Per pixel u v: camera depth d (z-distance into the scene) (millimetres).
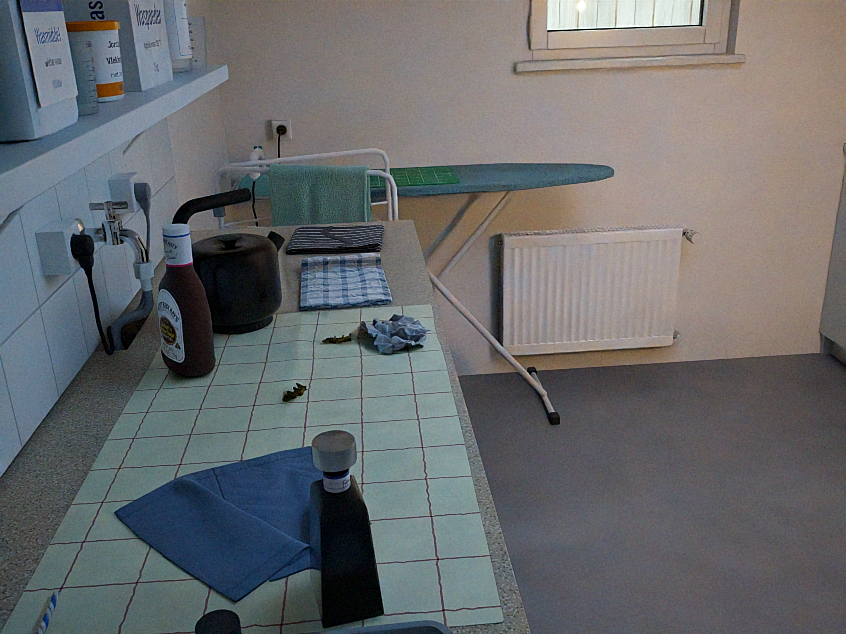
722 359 3456
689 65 3004
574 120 3044
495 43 2921
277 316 1534
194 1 2529
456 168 2933
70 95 828
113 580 837
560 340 3265
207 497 949
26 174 646
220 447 1084
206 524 914
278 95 2927
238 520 906
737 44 2990
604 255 3149
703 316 3382
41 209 1211
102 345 1456
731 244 3275
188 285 1247
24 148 717
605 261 3156
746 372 3331
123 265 1603
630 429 2925
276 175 2251
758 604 2072
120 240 1359
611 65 2943
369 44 2888
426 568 839
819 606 2059
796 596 2095
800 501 2482
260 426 1133
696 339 3418
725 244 3273
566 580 2180
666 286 3217
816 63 3039
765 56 3014
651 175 3145
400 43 2895
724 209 3219
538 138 3058
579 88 3003
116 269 1557
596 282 3184
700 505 2479
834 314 3322
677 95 3041
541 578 2191
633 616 2046
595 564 2238
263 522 903
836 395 3119
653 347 3416
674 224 3179
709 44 3046
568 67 2933
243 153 2991
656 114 3060
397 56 2911
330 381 1263
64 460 1067
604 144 3086
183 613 788
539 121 3035
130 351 1401
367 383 1252
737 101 3067
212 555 867
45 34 771
